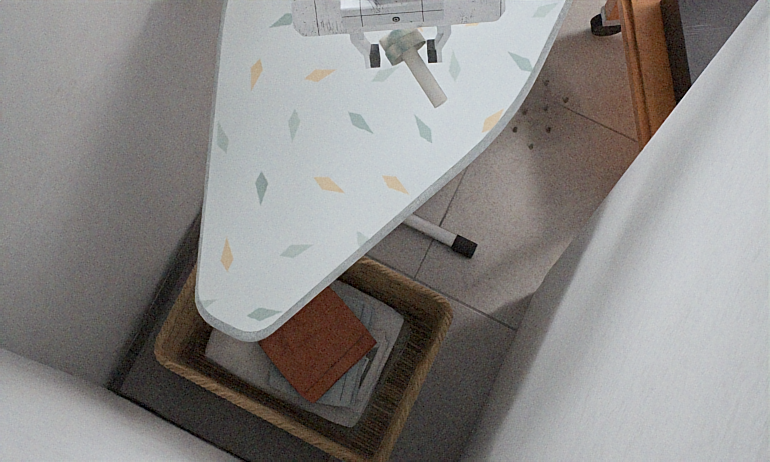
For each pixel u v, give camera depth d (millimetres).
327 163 1268
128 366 2065
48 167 1337
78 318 1689
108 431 971
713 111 856
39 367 1469
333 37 1303
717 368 482
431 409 2074
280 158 1269
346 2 929
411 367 2089
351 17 934
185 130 1782
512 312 2115
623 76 2224
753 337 448
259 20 1308
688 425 487
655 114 1973
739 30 931
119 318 1894
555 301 1524
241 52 1299
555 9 1310
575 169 2180
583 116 2206
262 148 1272
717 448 426
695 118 943
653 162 1109
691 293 615
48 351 1627
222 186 1262
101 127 1441
